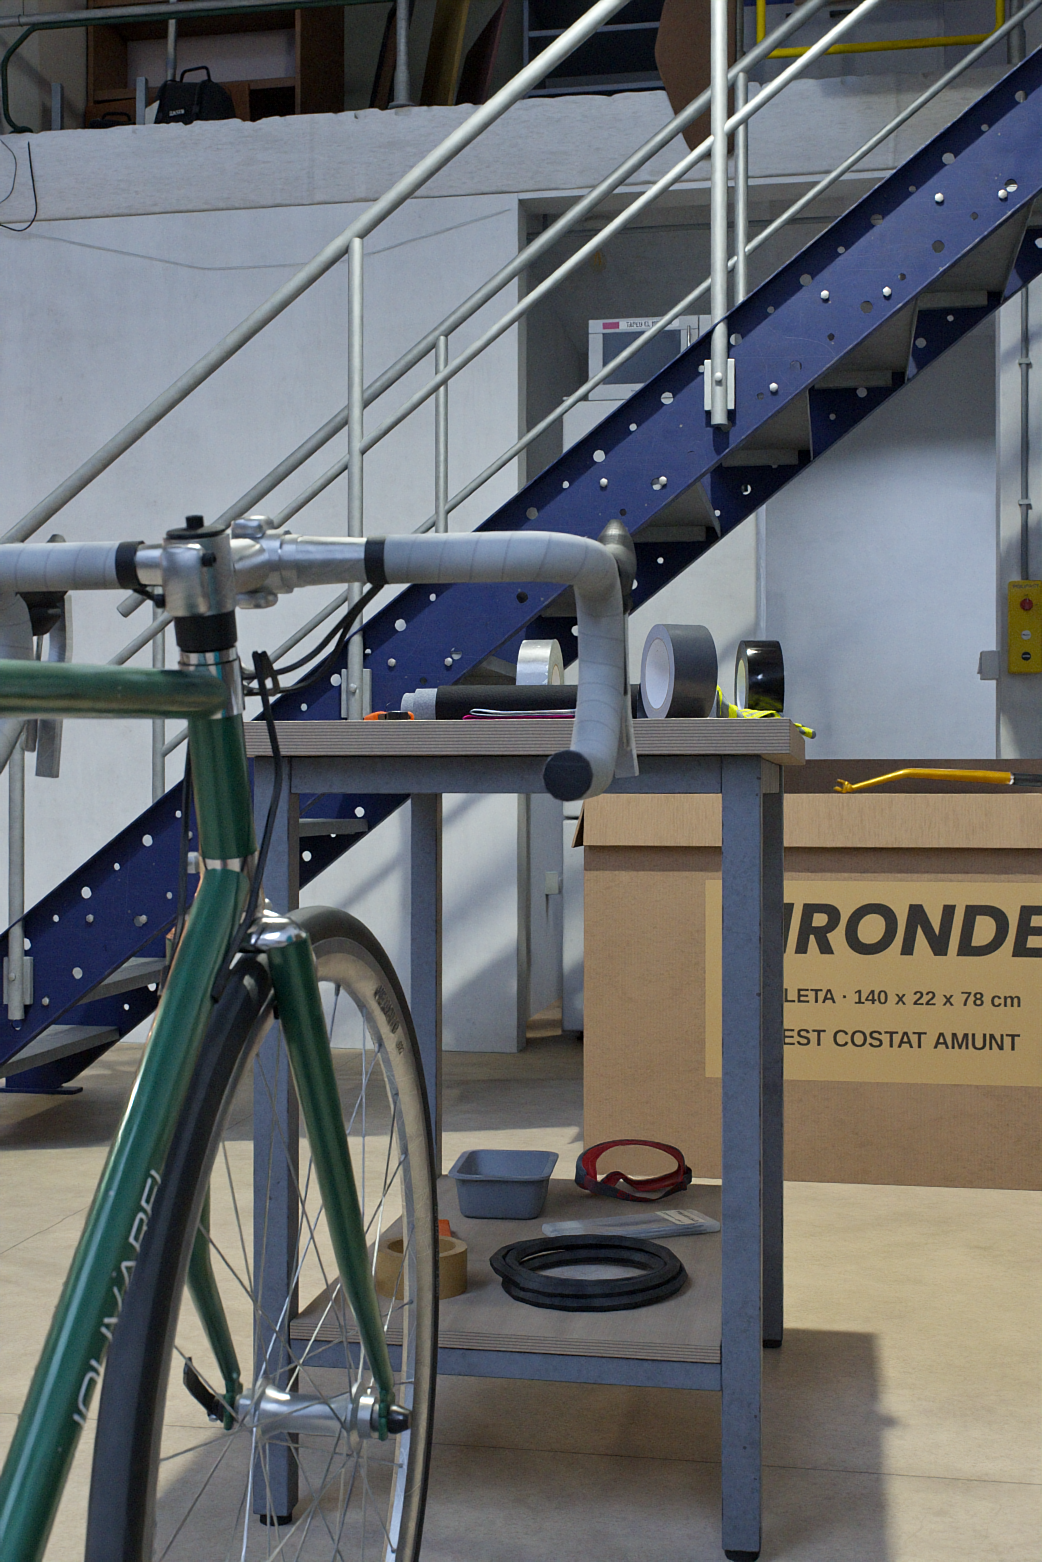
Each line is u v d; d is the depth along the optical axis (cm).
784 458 420.2
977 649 691.9
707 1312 191.0
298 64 622.1
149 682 87.0
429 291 531.2
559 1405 224.9
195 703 93.2
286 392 539.0
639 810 358.5
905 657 696.7
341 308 536.0
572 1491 197.3
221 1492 197.0
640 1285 192.8
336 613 535.9
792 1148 353.8
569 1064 504.7
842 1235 311.0
